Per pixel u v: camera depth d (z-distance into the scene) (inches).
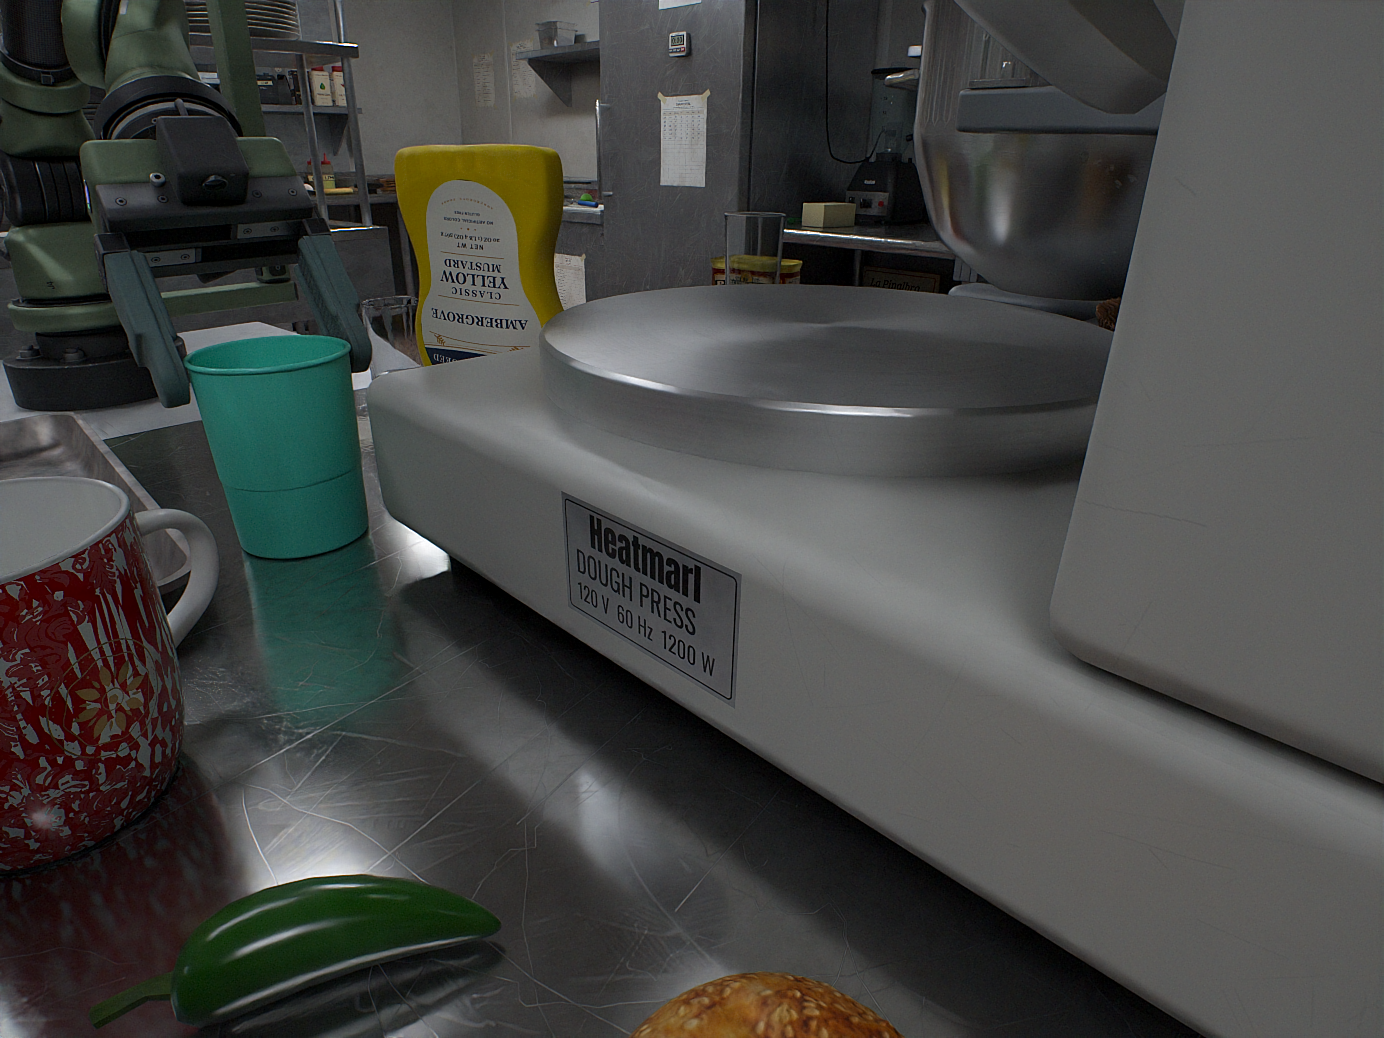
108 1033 6.80
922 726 7.12
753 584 8.17
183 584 12.63
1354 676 4.59
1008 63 22.01
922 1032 7.01
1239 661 5.04
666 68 100.62
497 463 11.26
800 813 9.47
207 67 136.12
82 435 19.44
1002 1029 7.03
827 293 17.63
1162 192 4.64
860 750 7.77
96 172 13.77
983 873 7.11
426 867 8.64
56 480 9.35
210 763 10.04
